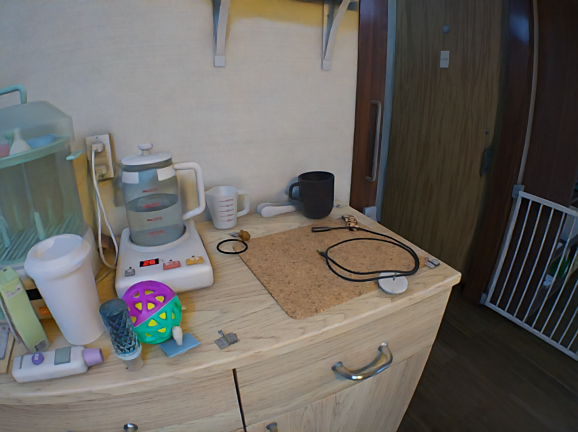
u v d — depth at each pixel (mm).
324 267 550
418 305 510
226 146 704
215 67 626
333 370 464
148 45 547
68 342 341
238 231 690
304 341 398
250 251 600
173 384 339
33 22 407
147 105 593
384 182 2556
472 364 1258
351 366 488
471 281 1684
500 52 1344
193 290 481
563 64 1038
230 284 502
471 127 1645
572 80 1020
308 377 447
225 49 620
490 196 1500
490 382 1140
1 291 258
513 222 1384
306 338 397
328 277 521
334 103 785
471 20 1443
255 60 658
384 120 2419
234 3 587
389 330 497
